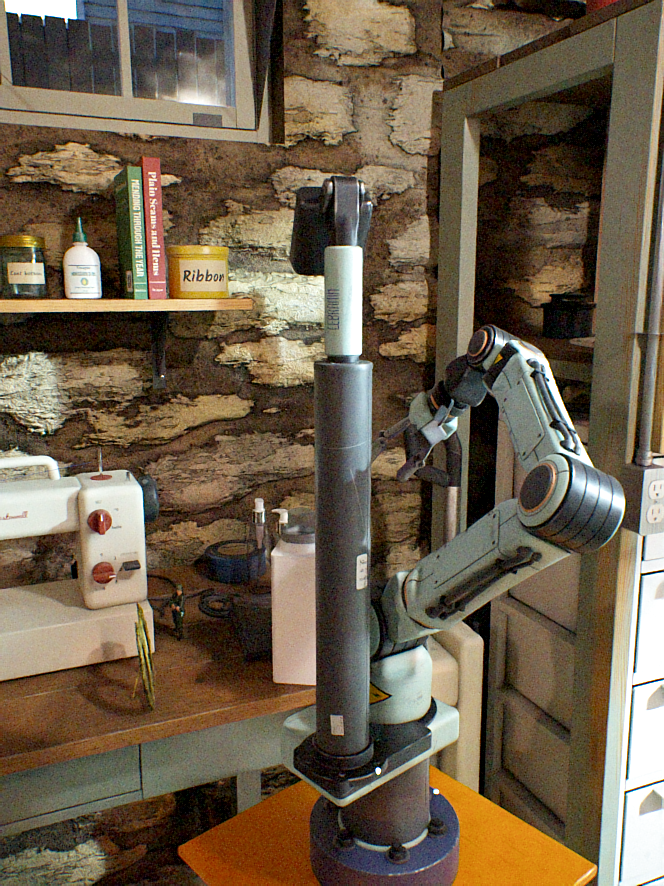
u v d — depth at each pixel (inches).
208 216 60.73
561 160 71.65
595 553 51.07
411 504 71.82
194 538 63.99
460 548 28.04
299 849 35.91
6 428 57.67
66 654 44.95
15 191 54.94
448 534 58.88
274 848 35.98
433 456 69.36
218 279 54.07
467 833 36.95
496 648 66.43
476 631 61.56
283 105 61.97
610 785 52.47
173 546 63.45
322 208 26.55
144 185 50.25
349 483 27.30
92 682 43.96
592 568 51.45
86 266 51.20
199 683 43.78
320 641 28.89
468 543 27.67
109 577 45.19
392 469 70.32
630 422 47.49
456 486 58.09
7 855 63.16
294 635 43.07
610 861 53.77
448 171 63.58
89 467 60.23
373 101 64.06
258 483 65.87
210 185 60.06
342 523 27.56
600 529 23.67
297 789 40.11
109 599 46.48
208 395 62.52
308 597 42.53
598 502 23.51
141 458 62.00
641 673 53.45
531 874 34.45
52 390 57.54
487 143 69.08
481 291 71.33
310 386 66.25
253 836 36.75
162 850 69.02
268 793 71.58
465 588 27.14
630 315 46.66
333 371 26.54
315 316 64.94
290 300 63.70
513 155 70.53
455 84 61.66
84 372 58.33
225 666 45.70
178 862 68.97
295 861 35.18
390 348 68.40
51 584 50.40
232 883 33.93
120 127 60.04
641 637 52.61
